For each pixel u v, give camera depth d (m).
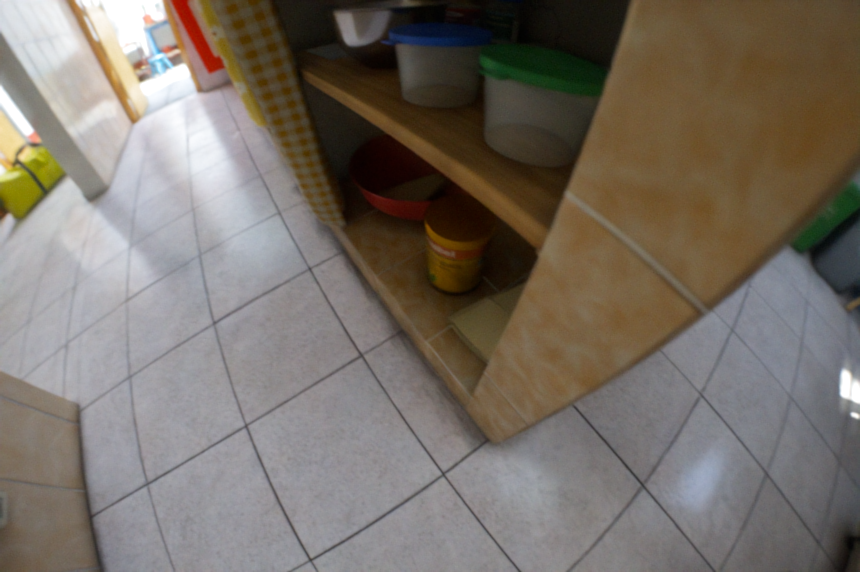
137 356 0.643
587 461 0.541
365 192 0.668
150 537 0.406
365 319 0.727
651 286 0.136
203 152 1.254
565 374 0.243
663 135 0.095
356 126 0.775
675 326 0.132
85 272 0.817
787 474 0.452
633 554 0.424
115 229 0.951
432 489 0.520
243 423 0.574
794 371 0.613
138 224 0.957
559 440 0.568
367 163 0.788
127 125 1.614
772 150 0.062
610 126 0.113
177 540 0.416
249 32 0.341
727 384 0.613
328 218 0.727
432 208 0.547
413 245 0.726
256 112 1.052
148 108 1.947
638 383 0.631
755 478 0.466
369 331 0.709
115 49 1.400
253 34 0.347
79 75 0.961
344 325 0.717
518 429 0.404
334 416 0.596
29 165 1.070
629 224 0.131
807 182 0.056
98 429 0.517
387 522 0.484
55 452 0.395
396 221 0.773
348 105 0.355
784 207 0.066
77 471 0.432
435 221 0.527
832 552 0.302
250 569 0.410
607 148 0.120
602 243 0.151
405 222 0.771
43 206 1.166
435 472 0.539
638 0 0.070
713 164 0.083
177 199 1.033
